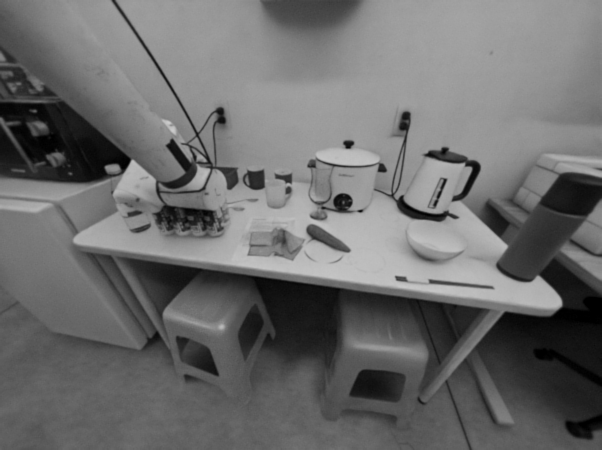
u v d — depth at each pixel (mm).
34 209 625
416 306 1316
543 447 799
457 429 840
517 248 507
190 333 747
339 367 724
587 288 938
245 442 804
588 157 758
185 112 381
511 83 747
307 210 825
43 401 903
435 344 1120
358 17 726
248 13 770
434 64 756
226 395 926
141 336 1035
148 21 835
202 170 479
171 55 883
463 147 876
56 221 670
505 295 490
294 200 898
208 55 860
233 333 766
